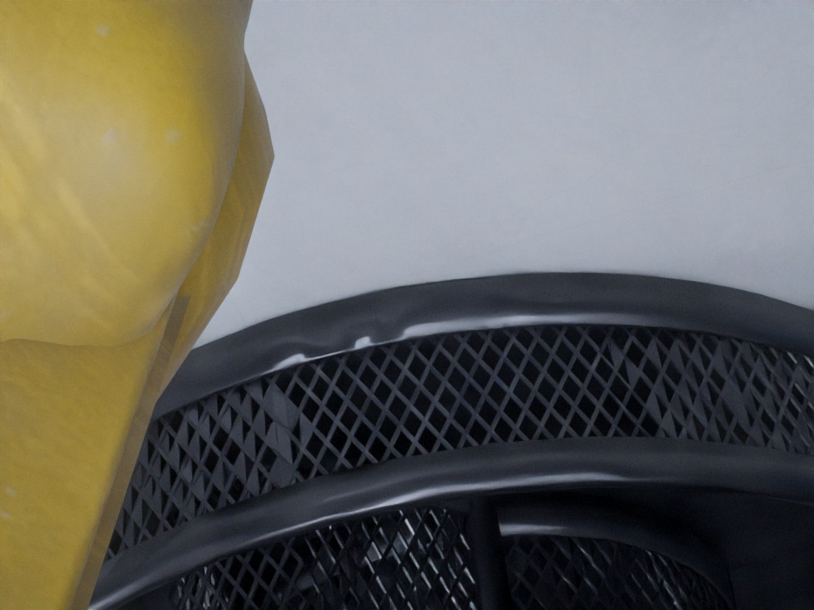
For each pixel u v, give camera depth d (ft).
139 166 0.208
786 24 1.262
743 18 1.254
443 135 1.300
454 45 1.244
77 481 0.205
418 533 1.457
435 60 1.251
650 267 1.418
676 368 1.386
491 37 1.242
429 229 1.364
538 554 1.507
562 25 1.242
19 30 0.205
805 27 1.265
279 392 1.380
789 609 1.617
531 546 1.580
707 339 1.420
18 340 0.213
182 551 1.348
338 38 1.229
